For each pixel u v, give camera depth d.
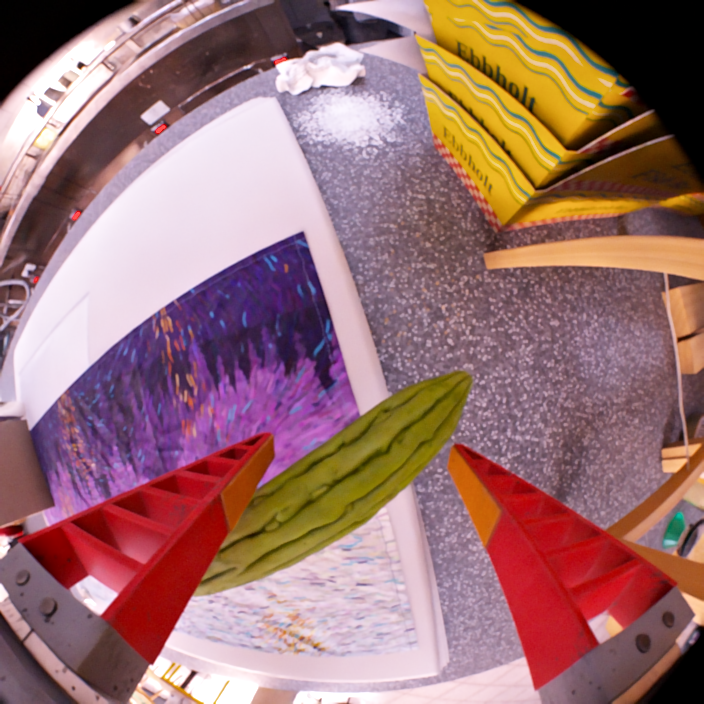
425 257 0.161
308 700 1.340
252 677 0.244
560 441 0.148
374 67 0.137
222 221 0.184
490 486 0.071
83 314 0.238
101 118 0.381
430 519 0.175
